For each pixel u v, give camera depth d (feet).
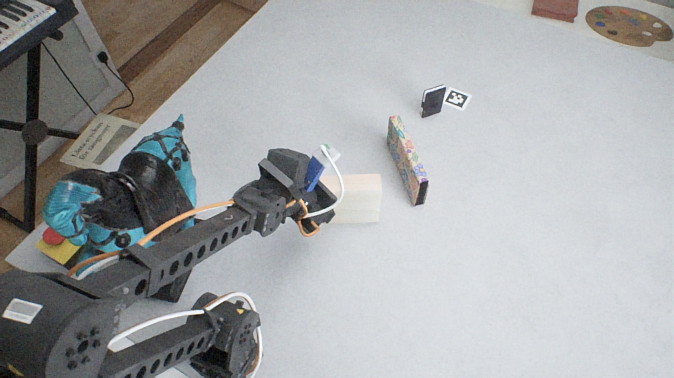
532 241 3.335
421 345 2.940
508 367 2.868
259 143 3.818
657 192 3.561
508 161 3.720
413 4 4.807
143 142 2.809
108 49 8.484
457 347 2.933
